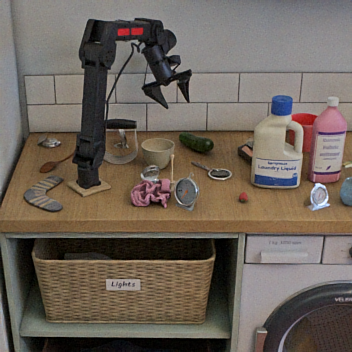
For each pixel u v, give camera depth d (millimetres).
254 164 2119
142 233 2064
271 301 2199
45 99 2474
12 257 2196
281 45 2333
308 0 2250
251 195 2110
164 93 2438
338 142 2087
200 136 2470
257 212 2027
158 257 2576
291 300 2176
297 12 2272
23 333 2308
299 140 2072
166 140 2283
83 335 2298
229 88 2414
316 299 2134
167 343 2784
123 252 2575
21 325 2326
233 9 2281
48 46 2382
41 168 2284
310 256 2097
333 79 2374
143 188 2121
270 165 2097
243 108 2449
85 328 2302
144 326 2300
